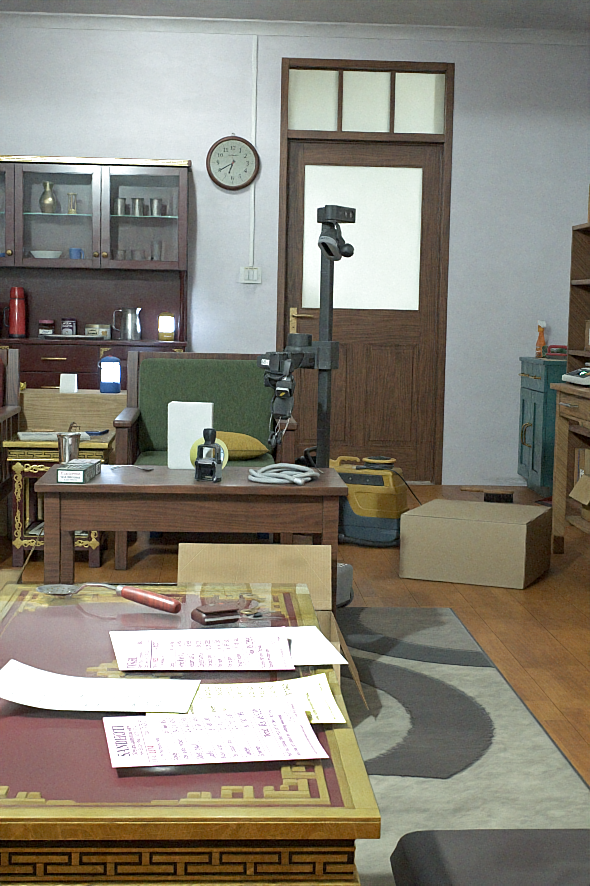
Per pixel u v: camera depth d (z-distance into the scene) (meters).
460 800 3.004
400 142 8.347
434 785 3.096
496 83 8.275
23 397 6.249
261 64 8.185
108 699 1.609
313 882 1.295
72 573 4.366
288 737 1.477
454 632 4.571
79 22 8.074
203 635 1.931
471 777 3.154
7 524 6.190
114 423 5.480
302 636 1.938
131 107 8.166
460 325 8.408
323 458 4.848
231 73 8.180
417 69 8.245
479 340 8.424
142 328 8.273
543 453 7.855
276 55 8.185
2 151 8.149
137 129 8.181
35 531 5.689
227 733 1.488
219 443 4.227
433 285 8.481
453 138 8.293
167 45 8.143
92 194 7.881
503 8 7.655
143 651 1.831
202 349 8.333
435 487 8.363
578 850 1.660
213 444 4.030
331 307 4.811
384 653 4.273
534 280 8.407
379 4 7.619
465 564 5.414
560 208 8.372
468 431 8.477
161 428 6.069
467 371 8.439
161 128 8.188
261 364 4.489
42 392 6.302
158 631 1.950
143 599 2.082
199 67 8.166
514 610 4.964
